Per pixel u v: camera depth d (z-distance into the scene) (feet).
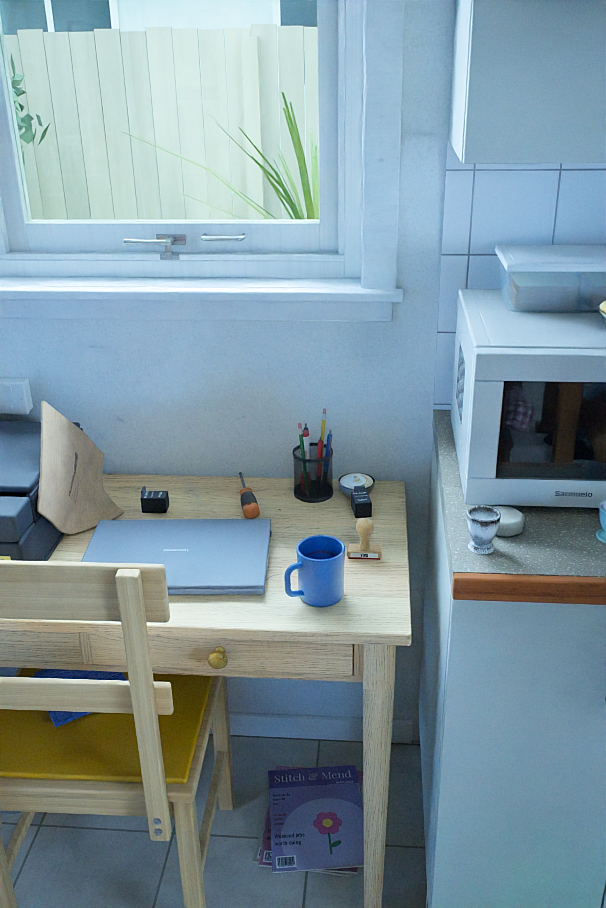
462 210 5.241
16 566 4.200
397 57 4.886
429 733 5.558
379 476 6.104
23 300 5.711
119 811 4.976
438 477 5.186
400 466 6.056
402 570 5.037
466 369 4.612
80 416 6.091
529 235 5.273
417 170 5.184
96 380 5.960
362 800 6.595
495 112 4.007
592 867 4.891
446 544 4.489
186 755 5.018
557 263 4.599
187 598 4.821
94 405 6.045
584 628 4.186
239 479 6.099
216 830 6.368
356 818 6.368
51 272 5.887
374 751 4.977
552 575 4.044
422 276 5.460
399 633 4.511
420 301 5.531
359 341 5.681
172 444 6.129
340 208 5.542
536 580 4.004
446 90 4.979
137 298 5.558
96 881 6.000
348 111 5.285
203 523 5.408
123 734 5.177
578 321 4.594
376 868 5.424
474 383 4.254
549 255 4.746
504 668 4.331
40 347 5.887
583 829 4.768
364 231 5.339
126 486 6.031
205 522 5.419
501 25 3.849
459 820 4.816
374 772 5.052
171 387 5.936
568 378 4.202
